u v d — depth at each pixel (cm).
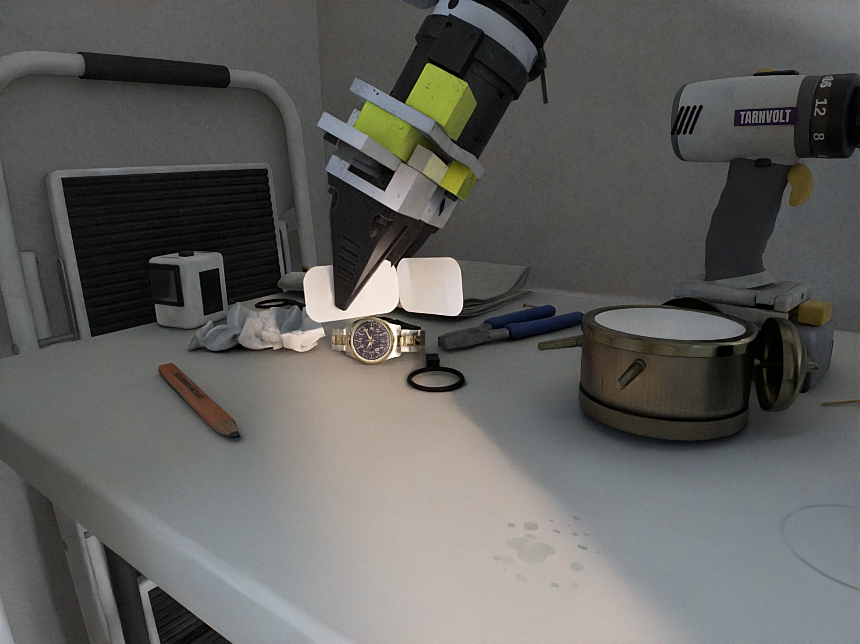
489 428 40.3
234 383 49.6
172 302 65.3
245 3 88.0
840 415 40.5
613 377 37.4
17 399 46.9
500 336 58.7
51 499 39.6
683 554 26.8
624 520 29.6
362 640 22.4
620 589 24.7
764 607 23.3
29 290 68.7
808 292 47.9
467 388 47.4
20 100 66.8
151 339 62.9
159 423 42.1
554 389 46.8
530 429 40.0
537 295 78.9
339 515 30.7
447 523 29.8
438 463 35.8
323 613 23.9
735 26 63.3
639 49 69.9
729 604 23.6
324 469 35.4
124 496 32.7
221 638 89.1
